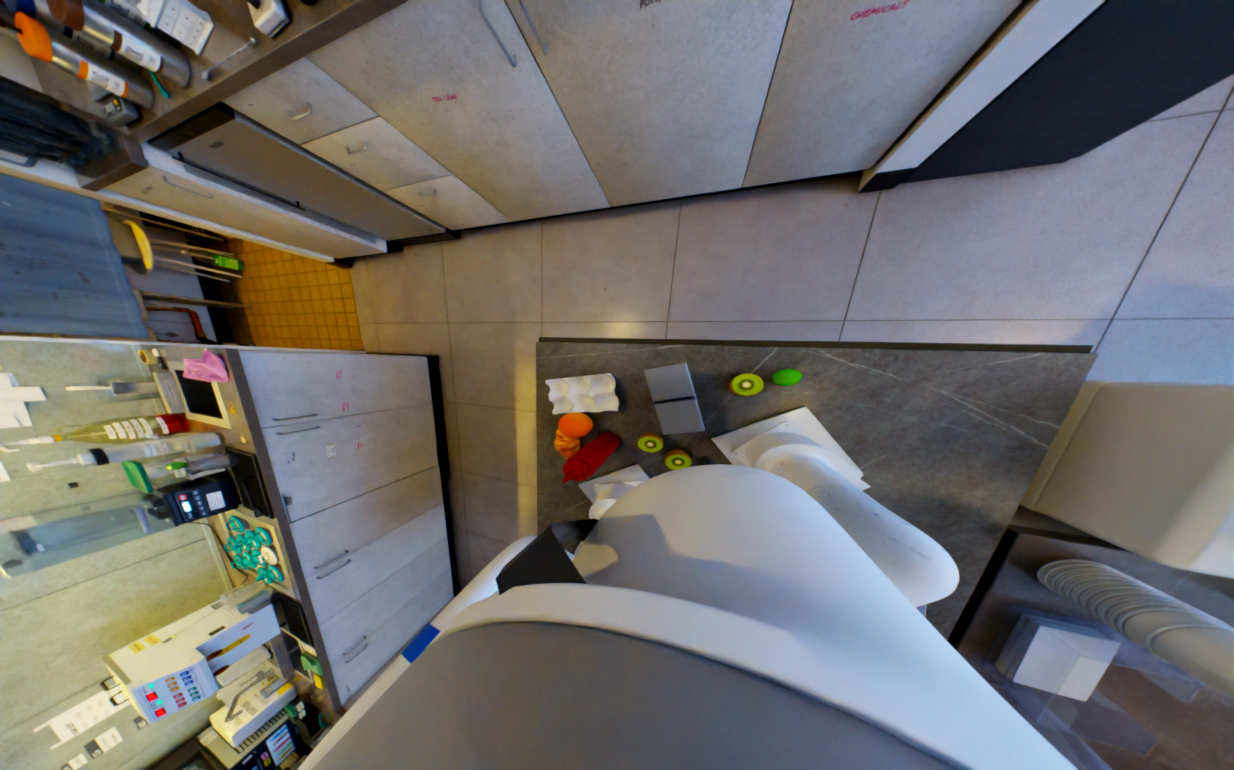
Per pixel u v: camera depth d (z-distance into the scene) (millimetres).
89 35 614
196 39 662
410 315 1858
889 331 1057
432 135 842
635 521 50
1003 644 418
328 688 1459
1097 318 880
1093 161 815
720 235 1167
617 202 1154
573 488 610
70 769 1212
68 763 1205
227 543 1458
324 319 2171
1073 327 901
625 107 722
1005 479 366
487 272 1584
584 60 613
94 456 922
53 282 1076
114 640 1269
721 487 52
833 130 764
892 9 505
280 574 1277
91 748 1252
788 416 427
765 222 1106
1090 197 831
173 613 1414
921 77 618
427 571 1989
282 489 1194
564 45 585
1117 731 396
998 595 406
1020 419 348
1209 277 795
